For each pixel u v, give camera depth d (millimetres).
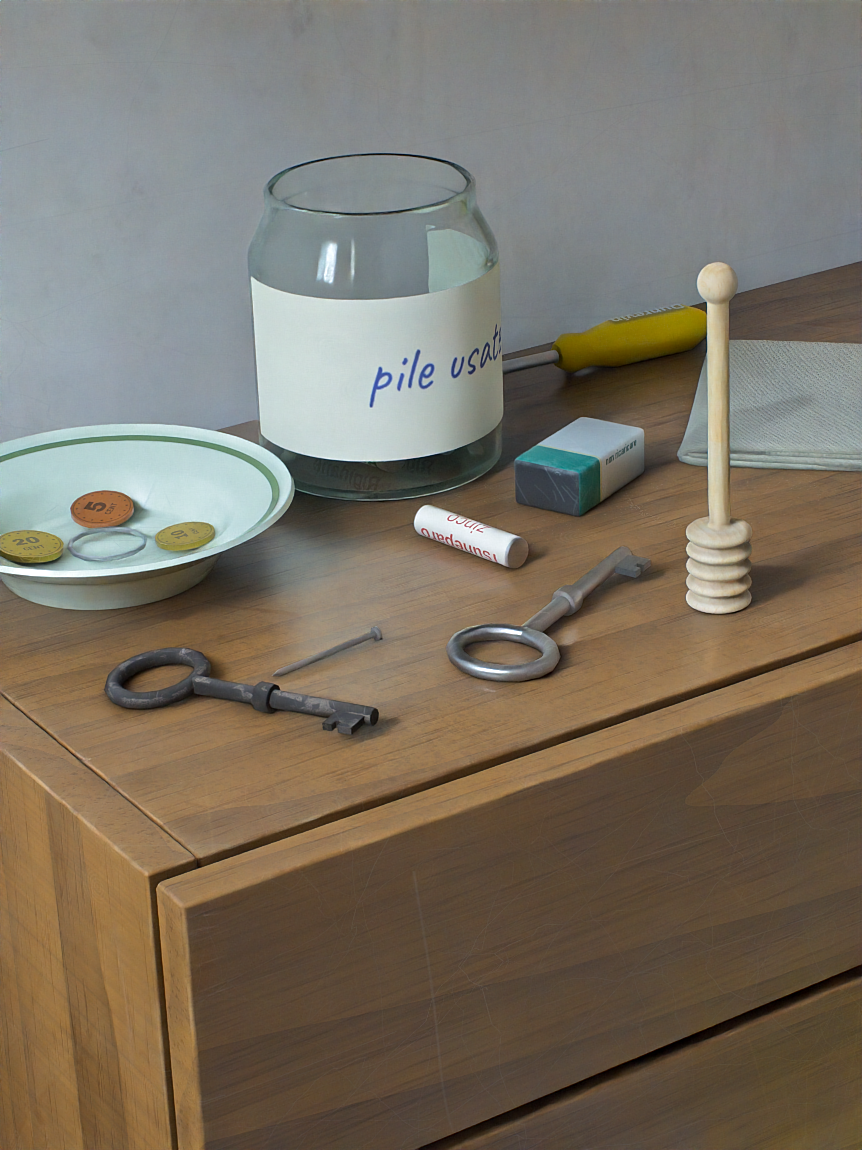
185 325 1052
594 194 1135
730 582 898
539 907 828
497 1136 849
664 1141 890
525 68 1097
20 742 839
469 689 860
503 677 862
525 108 1103
